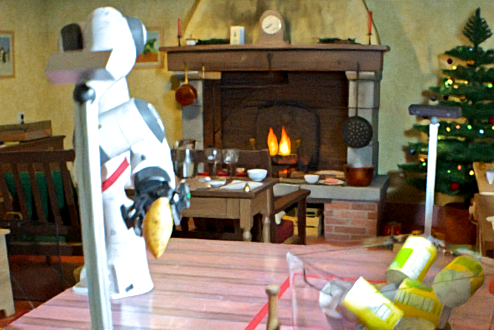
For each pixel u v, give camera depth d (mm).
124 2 5721
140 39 1509
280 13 5022
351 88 5204
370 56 4962
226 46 5051
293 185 5248
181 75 5292
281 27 5021
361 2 5031
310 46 4951
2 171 3710
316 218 5405
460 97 4723
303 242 4235
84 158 723
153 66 5890
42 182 3742
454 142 5297
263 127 5869
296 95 5735
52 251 4002
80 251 3987
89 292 779
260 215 3730
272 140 5899
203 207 3069
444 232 5796
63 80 697
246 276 1888
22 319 1532
